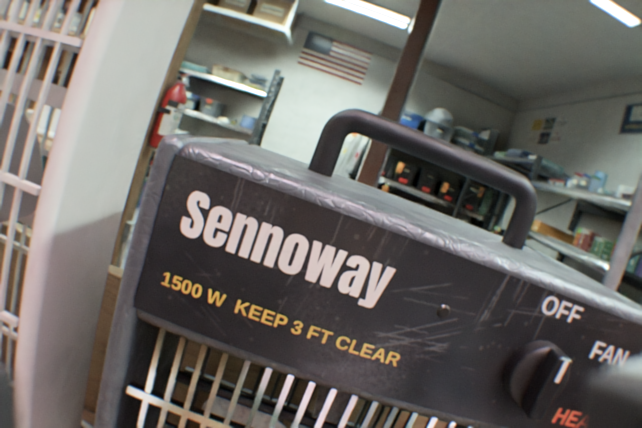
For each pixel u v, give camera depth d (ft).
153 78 0.977
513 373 0.603
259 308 0.623
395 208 0.710
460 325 0.622
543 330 0.621
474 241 0.654
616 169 11.658
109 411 0.660
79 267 0.927
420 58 7.009
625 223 1.307
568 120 15.535
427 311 0.619
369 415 0.653
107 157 0.897
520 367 0.599
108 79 0.774
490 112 21.353
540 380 0.583
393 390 0.638
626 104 11.771
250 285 0.618
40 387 0.860
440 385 0.636
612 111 12.546
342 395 1.050
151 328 0.746
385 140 0.848
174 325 0.632
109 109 0.826
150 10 0.818
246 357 0.639
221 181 0.599
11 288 1.446
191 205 0.604
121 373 0.654
